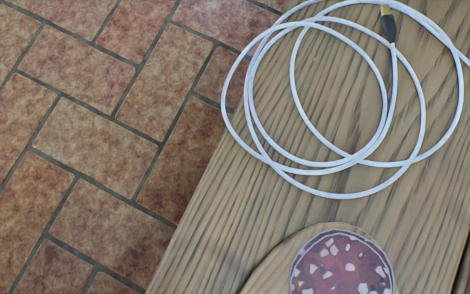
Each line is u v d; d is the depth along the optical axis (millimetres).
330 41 383
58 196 1127
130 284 1061
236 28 1271
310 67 376
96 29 1277
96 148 1166
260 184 345
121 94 1212
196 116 1189
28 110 1202
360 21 389
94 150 1164
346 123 360
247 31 1267
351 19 390
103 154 1160
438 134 356
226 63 1237
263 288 306
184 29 1275
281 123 361
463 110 362
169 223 1104
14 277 1068
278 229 334
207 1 1300
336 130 358
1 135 1181
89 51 1255
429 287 320
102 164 1152
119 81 1224
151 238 1092
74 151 1164
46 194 1129
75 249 1088
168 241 1089
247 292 306
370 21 389
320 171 343
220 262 328
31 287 1060
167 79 1224
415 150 346
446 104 364
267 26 1271
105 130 1181
